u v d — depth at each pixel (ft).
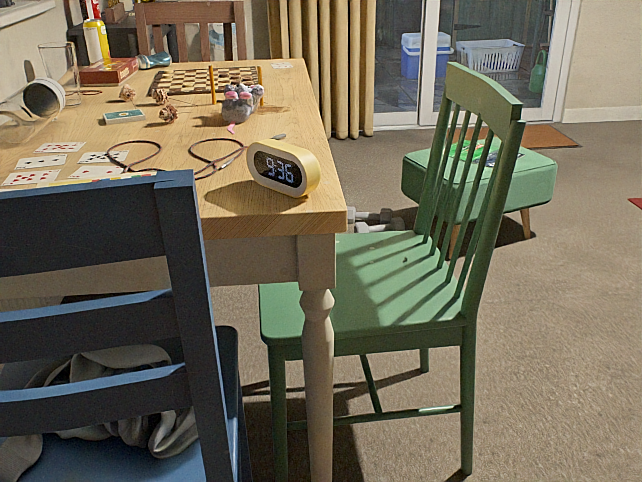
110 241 1.825
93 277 3.257
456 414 5.206
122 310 1.996
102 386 2.168
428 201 4.856
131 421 2.969
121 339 2.044
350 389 5.514
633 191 9.450
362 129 12.415
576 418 5.137
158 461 2.902
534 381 5.563
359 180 10.080
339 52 11.182
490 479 4.588
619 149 11.214
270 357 3.874
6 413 2.129
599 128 12.385
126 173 3.367
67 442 3.021
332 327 3.850
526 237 8.068
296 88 5.413
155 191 1.754
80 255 1.820
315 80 11.378
